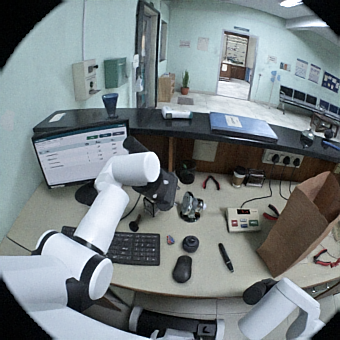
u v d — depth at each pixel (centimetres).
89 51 114.6
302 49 379.7
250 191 95.8
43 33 58.2
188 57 459.3
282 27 351.8
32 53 57.7
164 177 49.6
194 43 430.7
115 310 100.0
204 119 84.4
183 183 97.3
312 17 211.8
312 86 447.5
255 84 485.8
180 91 526.3
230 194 93.3
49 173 67.7
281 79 459.6
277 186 100.2
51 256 20.3
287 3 206.4
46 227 66.7
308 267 58.9
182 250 67.7
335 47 331.6
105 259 24.7
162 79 401.4
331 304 90.9
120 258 60.5
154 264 61.0
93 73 115.6
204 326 81.8
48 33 62.2
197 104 437.5
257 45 412.0
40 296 12.1
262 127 79.9
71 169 70.8
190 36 417.9
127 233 69.5
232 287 55.8
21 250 53.7
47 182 69.5
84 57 109.0
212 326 81.6
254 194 94.1
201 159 101.4
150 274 58.8
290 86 467.0
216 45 427.9
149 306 106.9
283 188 99.1
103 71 149.0
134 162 39.3
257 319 21.6
